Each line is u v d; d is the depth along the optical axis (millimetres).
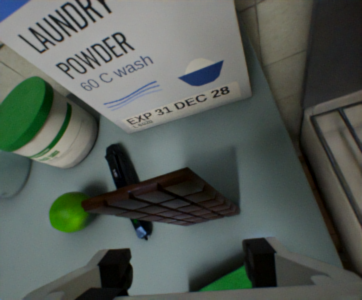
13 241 385
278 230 215
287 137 244
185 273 239
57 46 200
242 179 249
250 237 224
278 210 222
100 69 228
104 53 210
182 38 199
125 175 301
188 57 219
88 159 377
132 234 285
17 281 345
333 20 373
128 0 167
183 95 273
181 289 235
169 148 310
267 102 270
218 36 199
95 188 344
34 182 421
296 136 804
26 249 363
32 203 400
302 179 222
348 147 719
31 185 421
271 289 51
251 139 261
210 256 234
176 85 255
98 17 178
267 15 370
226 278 189
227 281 188
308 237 203
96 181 349
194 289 229
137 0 167
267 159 245
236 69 237
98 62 219
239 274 186
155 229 274
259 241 93
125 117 311
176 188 111
